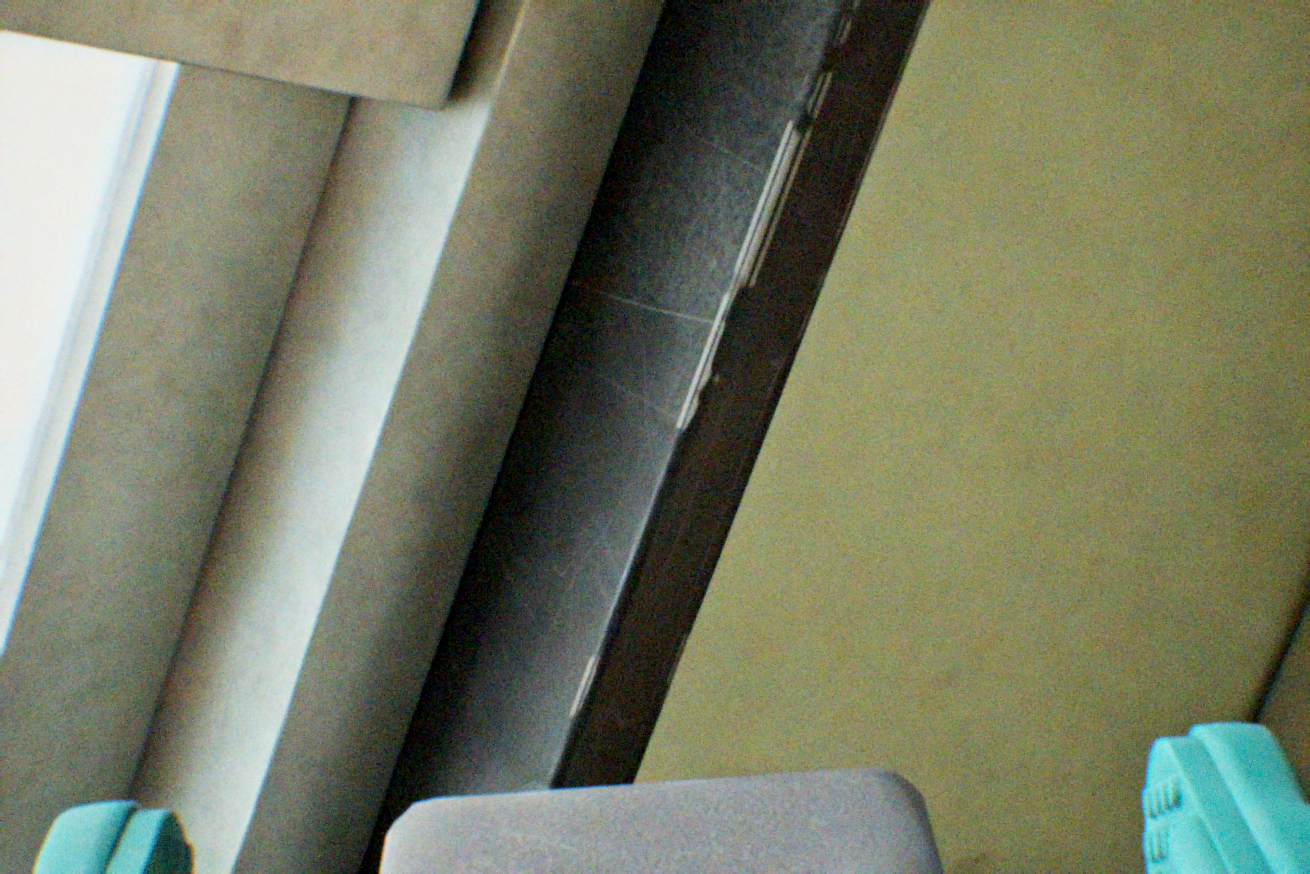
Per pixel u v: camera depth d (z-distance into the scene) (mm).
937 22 544
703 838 165
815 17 513
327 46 525
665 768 594
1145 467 630
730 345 528
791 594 591
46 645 590
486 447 572
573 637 553
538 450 568
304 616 573
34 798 606
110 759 612
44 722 599
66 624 591
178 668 611
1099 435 618
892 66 519
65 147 553
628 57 548
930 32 544
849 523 590
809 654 601
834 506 586
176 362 577
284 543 581
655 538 540
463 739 579
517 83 538
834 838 164
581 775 557
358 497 561
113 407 574
